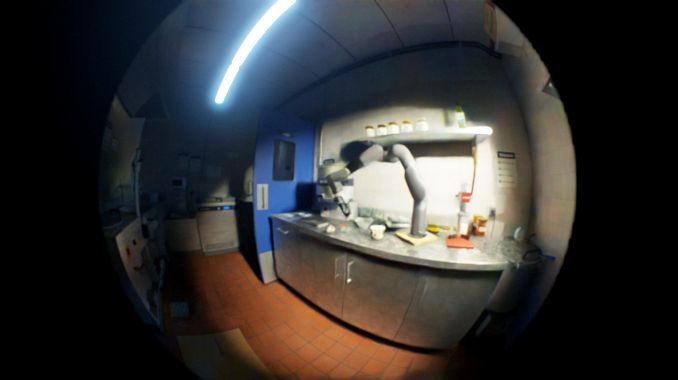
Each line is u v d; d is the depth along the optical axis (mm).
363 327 700
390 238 824
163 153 1219
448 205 963
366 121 1442
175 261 997
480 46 439
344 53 1243
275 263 1456
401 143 1173
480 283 337
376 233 791
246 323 677
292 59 1305
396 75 1199
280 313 922
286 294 1219
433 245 650
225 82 1355
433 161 1049
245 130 2548
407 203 1188
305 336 698
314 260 987
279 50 1114
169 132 1261
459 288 404
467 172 863
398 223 1024
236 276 1313
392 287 625
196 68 874
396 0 421
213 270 1253
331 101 1747
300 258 1093
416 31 729
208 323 467
